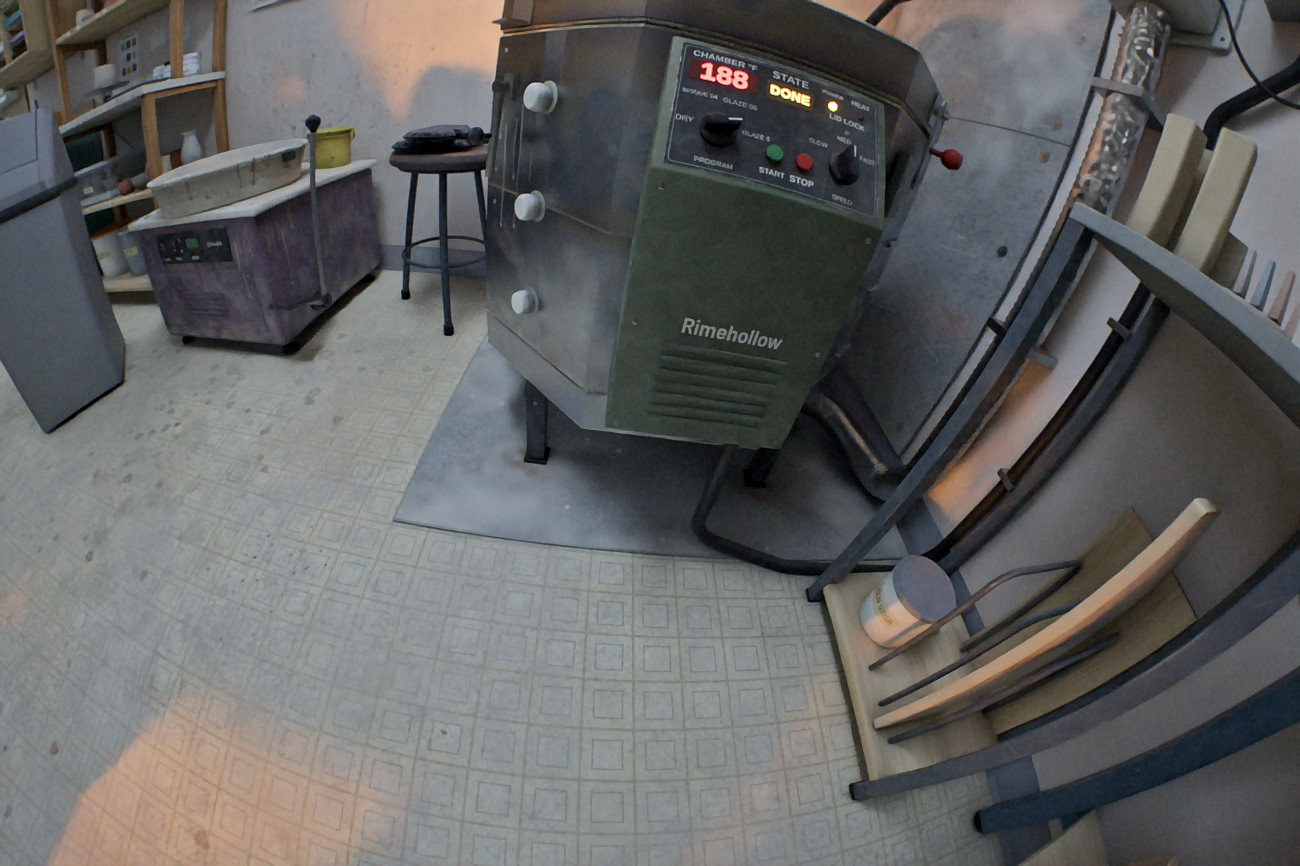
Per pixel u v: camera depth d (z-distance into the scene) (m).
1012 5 0.441
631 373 0.453
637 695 0.535
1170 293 0.223
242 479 0.613
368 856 0.273
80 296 0.432
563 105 0.413
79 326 0.454
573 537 0.716
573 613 0.615
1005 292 0.629
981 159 0.650
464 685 0.491
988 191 0.644
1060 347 0.516
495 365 1.041
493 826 0.357
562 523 0.733
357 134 1.038
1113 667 0.303
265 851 0.212
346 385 0.878
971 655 0.372
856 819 0.412
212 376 0.779
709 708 0.535
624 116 0.368
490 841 0.341
